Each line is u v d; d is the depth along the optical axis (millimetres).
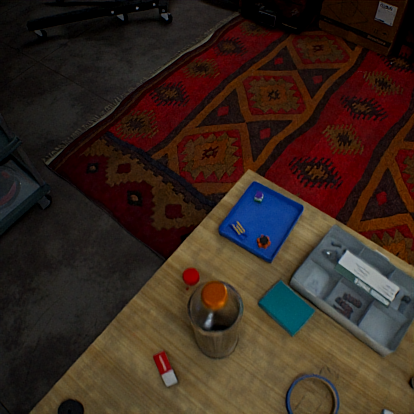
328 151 1861
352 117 1990
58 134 1988
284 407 607
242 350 662
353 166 1806
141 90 2144
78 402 604
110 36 2479
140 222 1671
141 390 628
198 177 1795
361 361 642
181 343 672
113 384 634
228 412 606
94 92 2162
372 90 2107
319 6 2624
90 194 1761
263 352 659
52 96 2162
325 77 2172
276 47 2340
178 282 735
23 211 1555
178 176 1801
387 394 608
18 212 1533
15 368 1341
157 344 671
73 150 1915
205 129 1961
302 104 2047
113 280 1532
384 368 633
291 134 1926
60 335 1412
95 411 609
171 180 1789
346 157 1838
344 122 1970
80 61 2337
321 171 1797
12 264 1579
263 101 2066
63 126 2020
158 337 678
